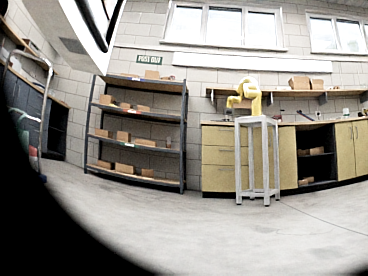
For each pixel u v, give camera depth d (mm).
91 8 234
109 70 3074
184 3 3990
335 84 3690
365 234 673
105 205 979
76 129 2485
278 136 2453
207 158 2227
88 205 839
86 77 2917
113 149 2528
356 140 2598
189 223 1050
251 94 2362
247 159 2300
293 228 988
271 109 3306
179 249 619
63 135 2302
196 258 554
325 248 626
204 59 3435
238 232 952
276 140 2247
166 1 3870
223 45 3601
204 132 2365
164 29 3649
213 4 4116
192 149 2813
